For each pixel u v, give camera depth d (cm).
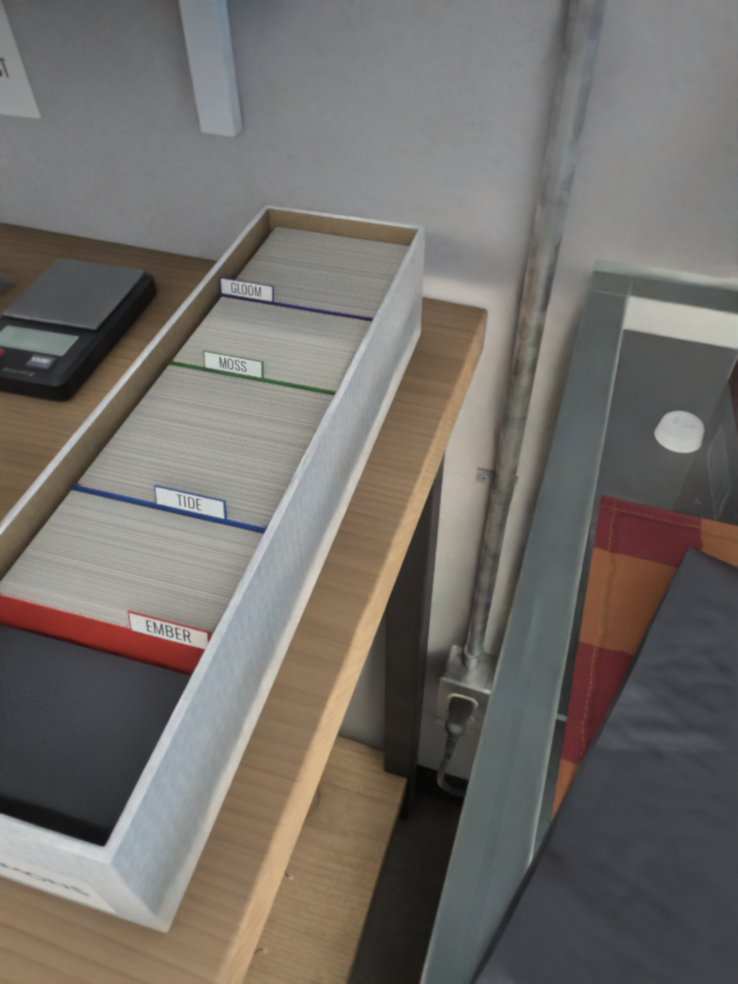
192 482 32.0
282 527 29.5
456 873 23.6
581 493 34.8
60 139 54.3
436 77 43.3
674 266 46.8
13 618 28.5
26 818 23.6
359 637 34.6
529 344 51.4
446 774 110.7
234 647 26.9
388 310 39.8
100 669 27.2
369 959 103.1
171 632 26.4
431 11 41.0
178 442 33.7
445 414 45.1
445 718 88.2
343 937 90.9
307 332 39.5
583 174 44.6
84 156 54.7
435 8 40.9
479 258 50.5
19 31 49.4
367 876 95.6
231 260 43.1
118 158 53.9
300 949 90.1
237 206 53.6
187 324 39.6
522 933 20.5
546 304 49.3
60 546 29.6
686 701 25.7
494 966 19.8
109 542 29.8
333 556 37.6
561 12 39.2
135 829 21.7
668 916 21.5
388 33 42.5
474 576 75.3
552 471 35.8
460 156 46.1
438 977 23.8
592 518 61.6
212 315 40.6
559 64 40.9
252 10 43.9
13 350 46.3
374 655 92.9
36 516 30.5
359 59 44.0
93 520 30.6
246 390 36.2
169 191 54.5
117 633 27.3
